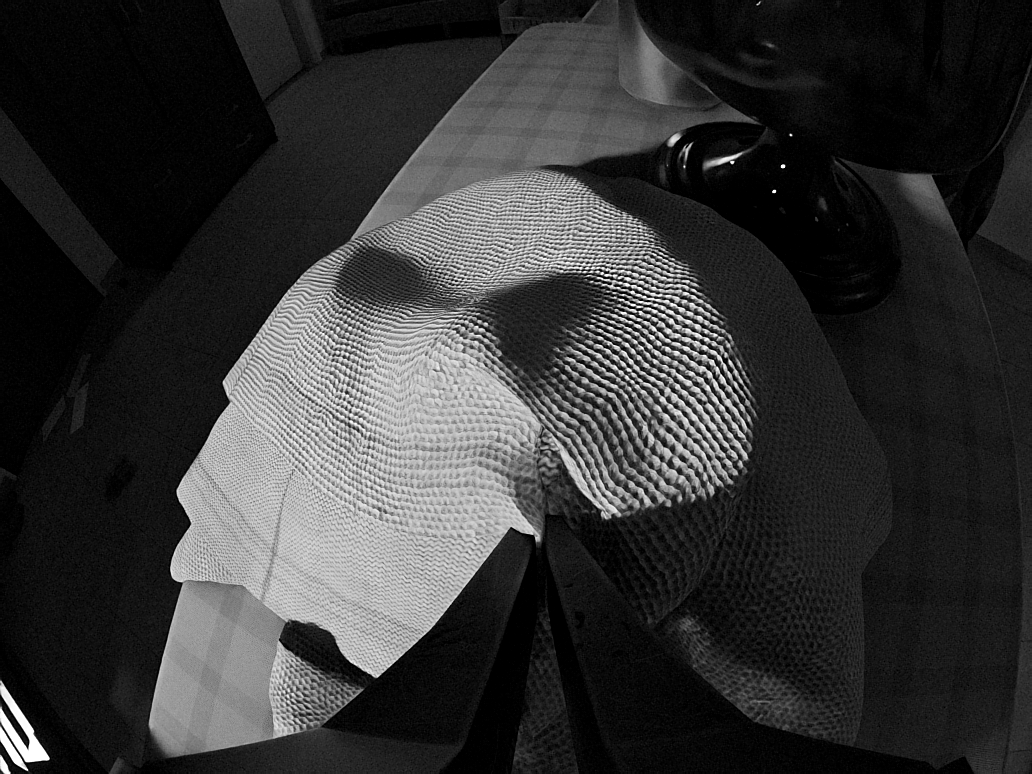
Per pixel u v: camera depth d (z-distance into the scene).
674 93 0.218
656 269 0.108
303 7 2.166
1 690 0.084
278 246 1.527
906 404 0.140
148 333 1.428
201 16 1.174
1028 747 0.454
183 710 0.108
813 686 0.072
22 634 0.835
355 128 1.891
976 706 0.079
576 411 0.084
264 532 0.130
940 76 0.060
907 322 0.156
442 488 0.094
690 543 0.078
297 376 0.138
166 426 1.207
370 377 0.124
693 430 0.083
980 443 0.126
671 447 0.083
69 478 1.151
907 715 0.087
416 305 0.137
